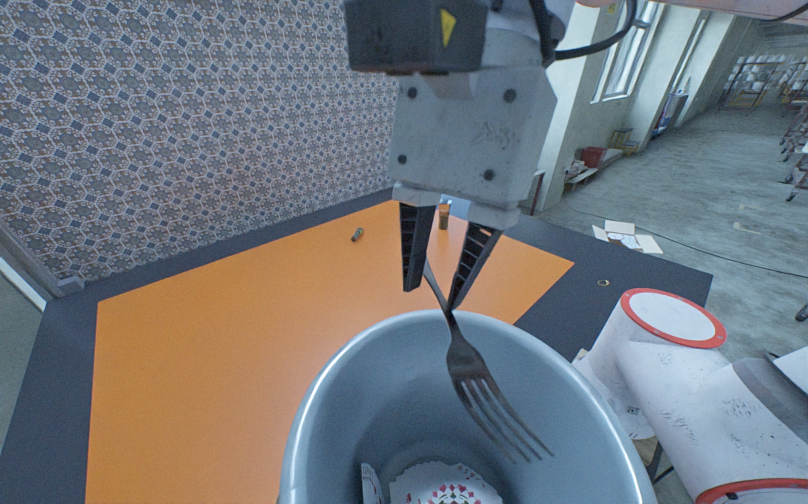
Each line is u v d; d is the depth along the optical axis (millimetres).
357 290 800
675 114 6851
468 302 747
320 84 1080
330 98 1127
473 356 168
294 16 938
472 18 102
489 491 392
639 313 396
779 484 240
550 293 771
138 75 759
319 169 1218
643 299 420
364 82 1195
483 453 427
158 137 835
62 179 743
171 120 839
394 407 398
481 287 798
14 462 454
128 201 848
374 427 380
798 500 249
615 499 206
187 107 851
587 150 4360
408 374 380
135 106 778
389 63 102
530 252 948
